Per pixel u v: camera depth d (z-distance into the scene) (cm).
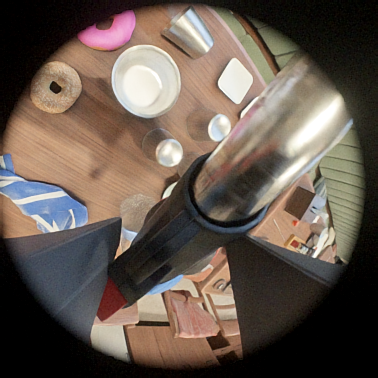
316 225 82.7
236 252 6.5
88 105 27.6
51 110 24.0
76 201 31.1
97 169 32.8
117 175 34.8
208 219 5.1
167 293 83.8
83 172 31.9
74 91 24.2
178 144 29.0
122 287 6.0
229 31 30.5
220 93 35.8
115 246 7.0
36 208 29.2
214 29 29.4
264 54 64.8
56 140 27.8
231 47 32.2
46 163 28.5
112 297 6.0
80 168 31.4
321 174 115.9
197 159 5.9
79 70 24.7
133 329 164.8
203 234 5.0
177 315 75.5
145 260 5.0
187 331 71.8
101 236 5.6
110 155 32.7
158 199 41.1
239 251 6.3
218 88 35.2
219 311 263.2
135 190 37.8
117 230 7.2
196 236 5.1
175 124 35.1
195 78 32.5
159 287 22.1
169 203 5.8
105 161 32.8
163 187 40.2
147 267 5.0
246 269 5.5
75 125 28.1
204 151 40.4
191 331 73.9
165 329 191.7
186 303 90.2
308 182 65.6
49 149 27.9
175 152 29.5
